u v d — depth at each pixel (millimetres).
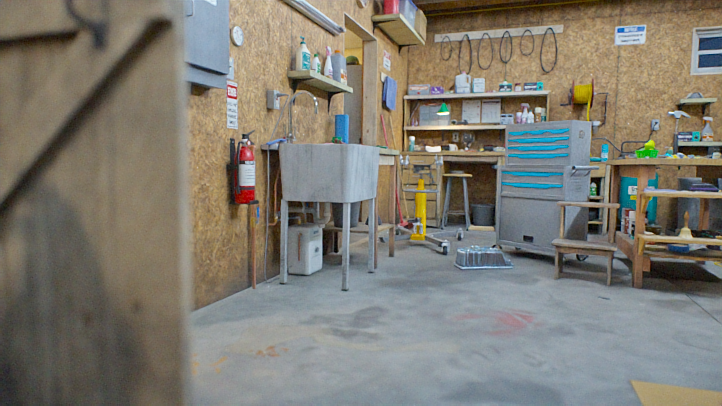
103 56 687
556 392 1585
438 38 6041
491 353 1908
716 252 3003
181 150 675
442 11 6019
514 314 2413
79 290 765
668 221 5358
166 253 693
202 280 2447
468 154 5432
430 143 6189
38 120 745
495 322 2287
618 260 3842
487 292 2826
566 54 5583
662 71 5275
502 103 5858
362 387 1605
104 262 740
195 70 2192
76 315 771
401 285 2966
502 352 1920
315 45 3597
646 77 5330
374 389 1592
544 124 3744
